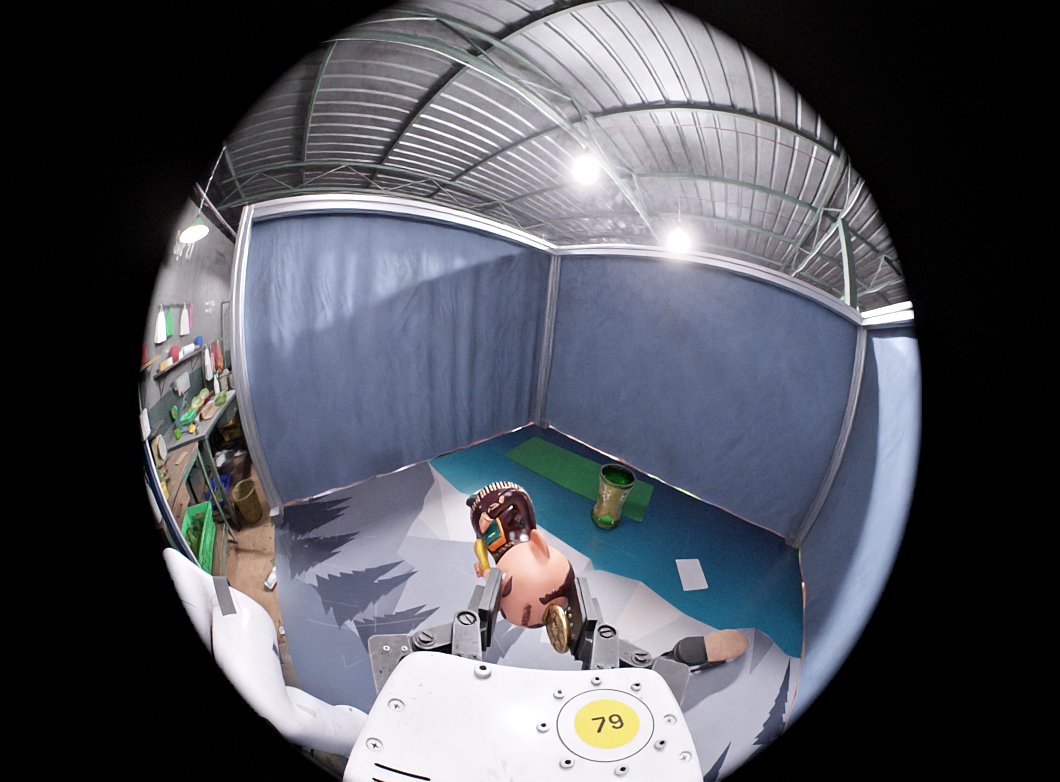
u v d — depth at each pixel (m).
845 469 0.281
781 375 0.525
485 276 0.863
